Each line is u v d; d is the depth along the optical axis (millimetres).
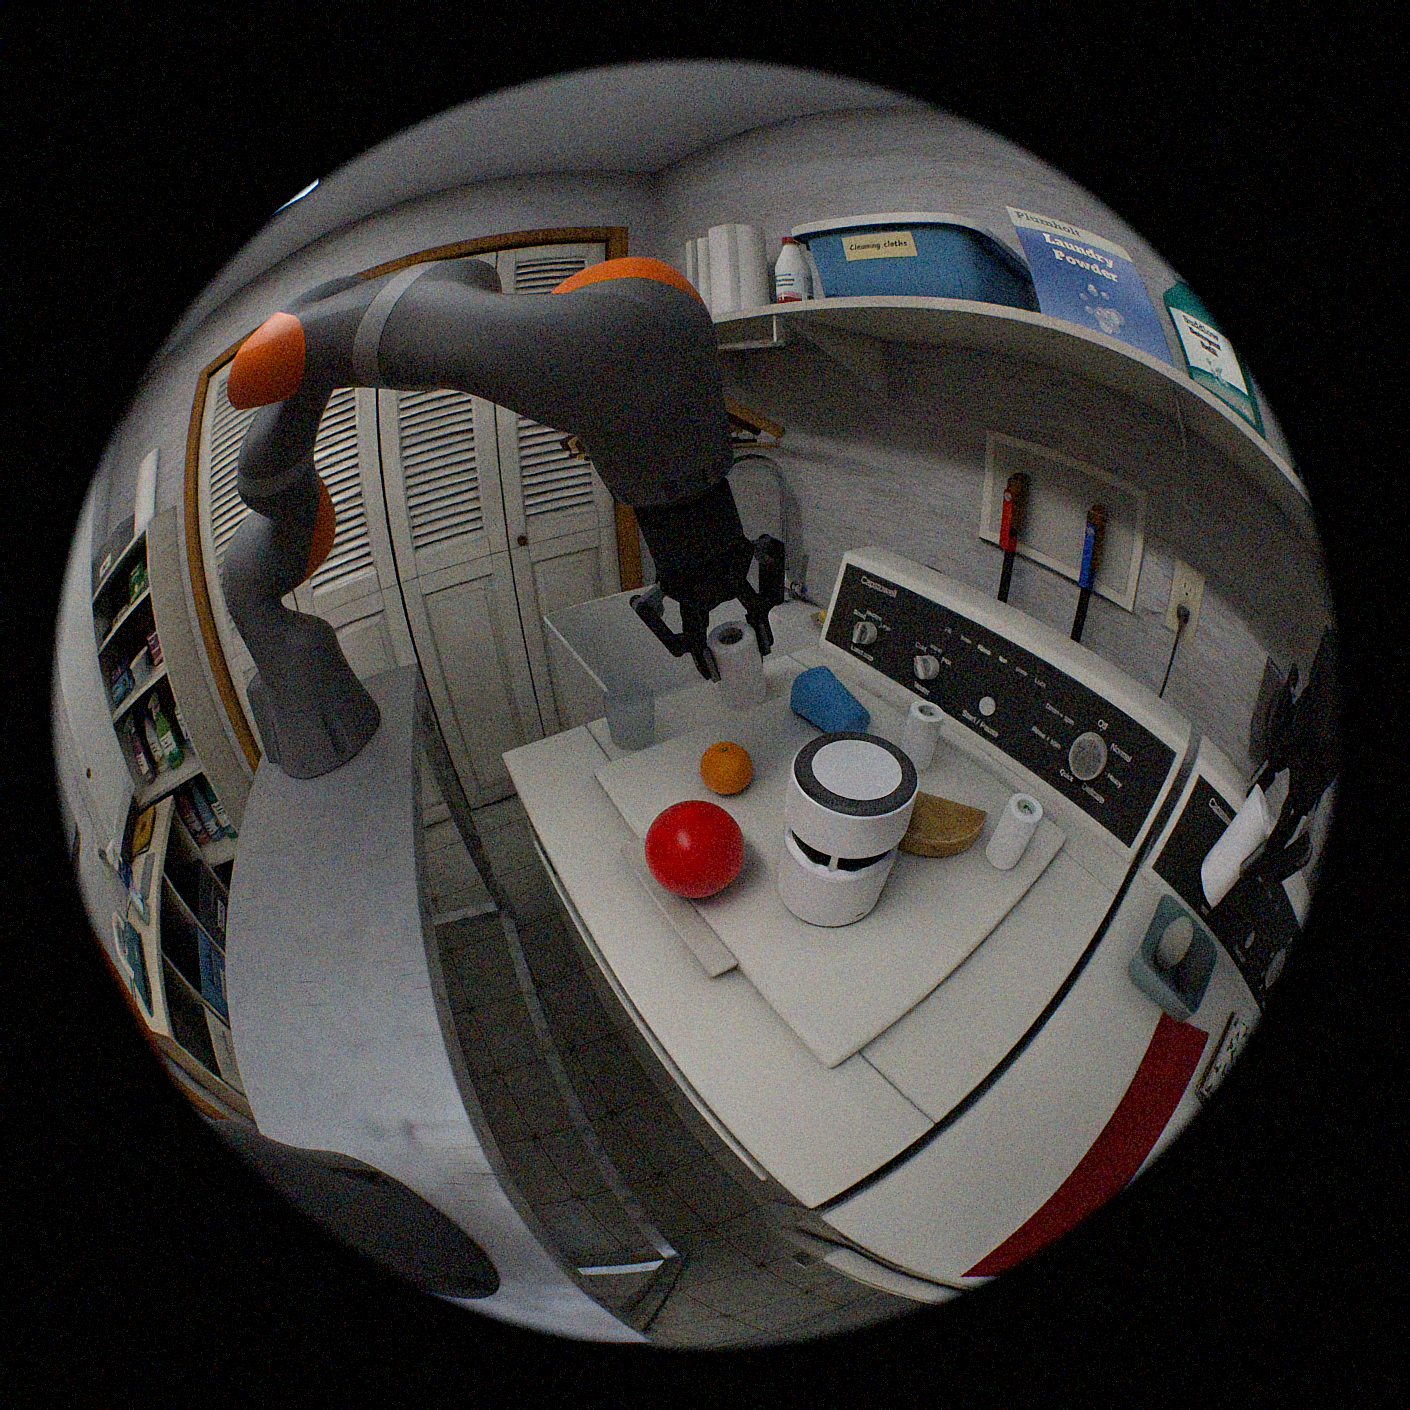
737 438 1127
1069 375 449
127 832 487
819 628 1110
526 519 1486
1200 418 178
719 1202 691
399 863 532
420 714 880
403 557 1317
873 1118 281
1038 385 517
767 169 597
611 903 494
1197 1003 175
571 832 576
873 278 453
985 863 478
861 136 291
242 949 352
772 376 1036
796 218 682
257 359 175
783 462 1133
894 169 359
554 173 720
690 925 450
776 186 634
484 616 1560
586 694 1064
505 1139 818
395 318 219
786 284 637
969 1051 316
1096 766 484
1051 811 550
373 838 562
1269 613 222
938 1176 203
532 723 1838
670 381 255
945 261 339
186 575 789
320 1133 177
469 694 1652
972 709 674
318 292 197
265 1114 136
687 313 246
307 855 519
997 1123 233
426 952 437
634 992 409
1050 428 542
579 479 1516
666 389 258
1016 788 570
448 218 686
